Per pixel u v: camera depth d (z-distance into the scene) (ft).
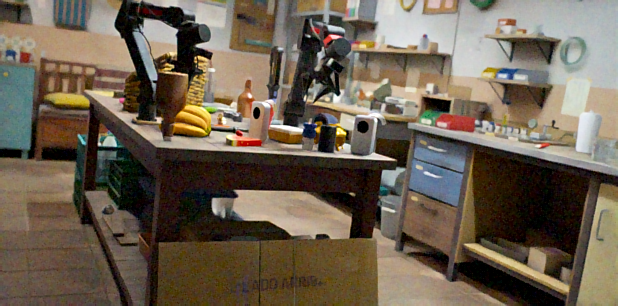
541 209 10.824
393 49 14.608
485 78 11.671
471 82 12.969
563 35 10.853
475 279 10.443
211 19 18.770
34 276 8.032
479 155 9.876
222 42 19.078
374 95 15.089
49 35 16.722
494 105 12.310
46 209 11.316
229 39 19.167
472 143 9.838
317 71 5.970
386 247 11.761
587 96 10.320
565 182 10.633
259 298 5.582
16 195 12.039
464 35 13.259
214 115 8.793
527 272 8.833
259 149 5.700
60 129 15.770
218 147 5.478
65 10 16.603
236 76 19.503
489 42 12.544
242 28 19.232
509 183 10.321
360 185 6.274
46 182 13.485
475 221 10.106
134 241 7.912
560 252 9.060
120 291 7.912
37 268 8.327
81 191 10.961
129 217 9.204
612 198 7.508
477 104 12.328
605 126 9.980
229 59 19.288
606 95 9.996
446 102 13.318
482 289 9.945
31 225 10.223
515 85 11.825
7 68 15.039
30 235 9.695
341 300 5.988
